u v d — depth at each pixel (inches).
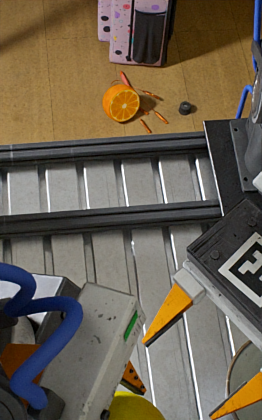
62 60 82.69
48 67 82.12
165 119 78.97
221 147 33.80
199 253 18.61
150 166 34.40
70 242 32.27
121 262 31.86
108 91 76.47
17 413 10.49
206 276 18.95
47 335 14.08
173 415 28.59
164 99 80.33
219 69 82.76
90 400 11.49
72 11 86.58
